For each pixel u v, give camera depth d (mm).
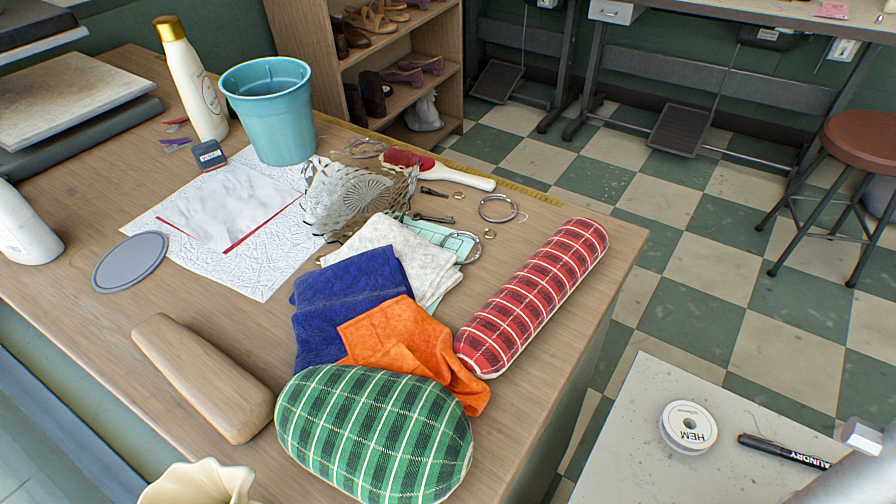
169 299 746
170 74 1280
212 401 576
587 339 672
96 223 875
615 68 2502
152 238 836
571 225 744
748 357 1672
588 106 2658
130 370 661
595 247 723
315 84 1844
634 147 2556
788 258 1980
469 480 547
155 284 768
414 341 646
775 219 2141
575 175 2407
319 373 553
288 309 725
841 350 1681
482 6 2936
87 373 986
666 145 2389
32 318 730
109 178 968
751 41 2108
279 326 704
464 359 606
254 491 547
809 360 1658
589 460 697
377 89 1979
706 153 2497
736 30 2339
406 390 536
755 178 2343
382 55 2347
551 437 863
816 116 2373
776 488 665
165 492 418
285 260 795
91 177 972
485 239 815
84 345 693
